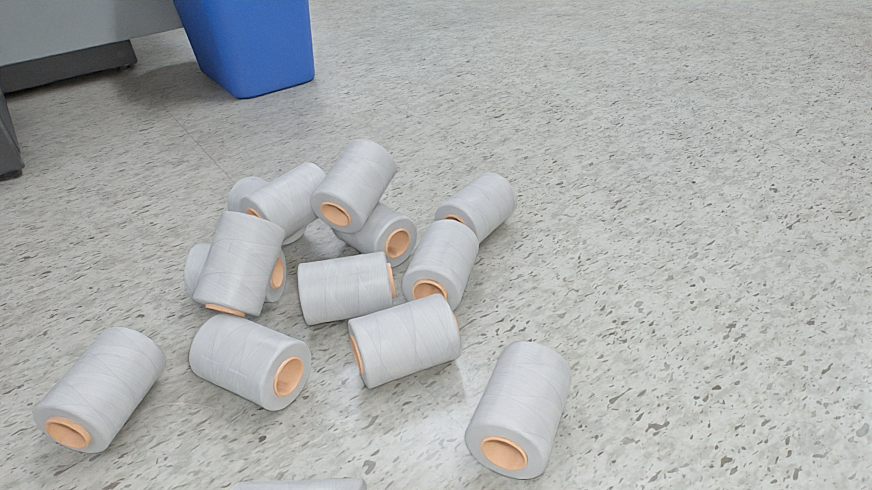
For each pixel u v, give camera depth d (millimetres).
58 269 632
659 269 575
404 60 1141
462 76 1049
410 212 686
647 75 1002
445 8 1451
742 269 567
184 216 707
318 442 433
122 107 1019
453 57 1139
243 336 449
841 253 579
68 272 626
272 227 494
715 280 556
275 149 846
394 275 590
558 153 786
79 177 808
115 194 763
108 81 1138
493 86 1001
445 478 403
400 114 925
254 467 419
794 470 393
